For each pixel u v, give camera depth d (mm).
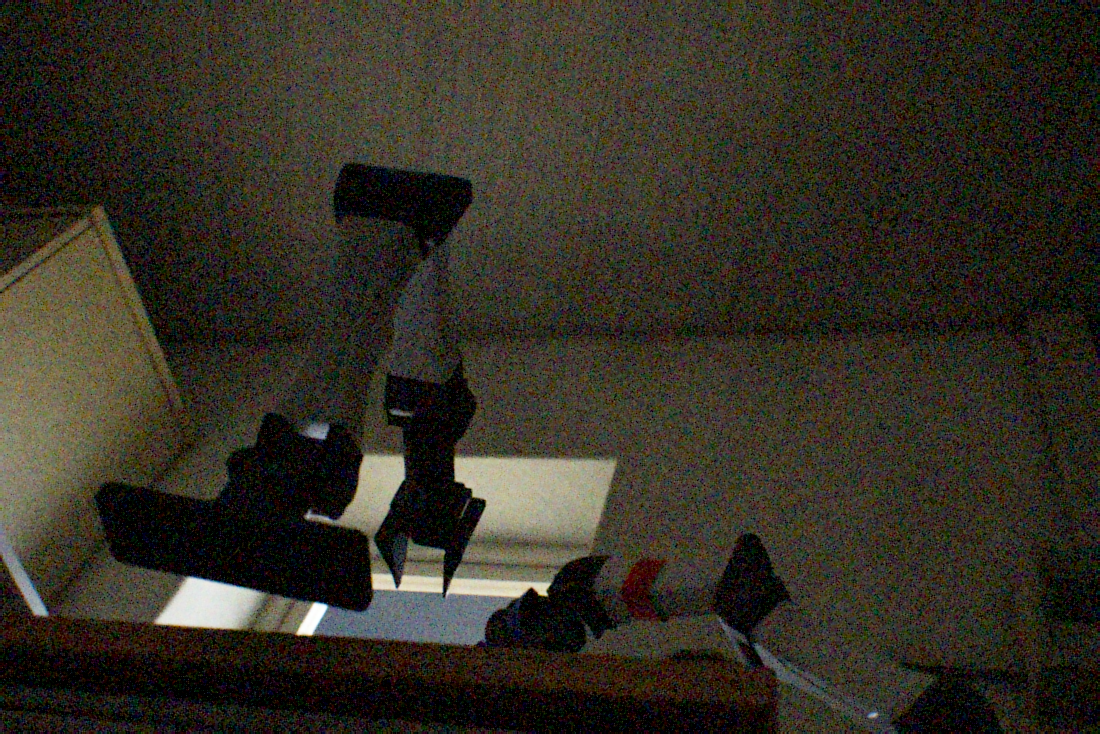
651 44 1952
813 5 1850
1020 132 1892
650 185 2111
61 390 1858
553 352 2310
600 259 2232
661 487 1858
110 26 2184
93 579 1882
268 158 2277
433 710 729
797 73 1922
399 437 2119
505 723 719
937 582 1571
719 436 1959
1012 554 1596
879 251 2080
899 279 2104
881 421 1923
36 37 2238
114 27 2183
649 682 681
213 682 770
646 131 2049
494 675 706
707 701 662
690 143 2043
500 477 2045
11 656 812
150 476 2095
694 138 2035
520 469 2022
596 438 2013
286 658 749
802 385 2058
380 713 745
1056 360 1911
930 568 1597
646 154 2076
